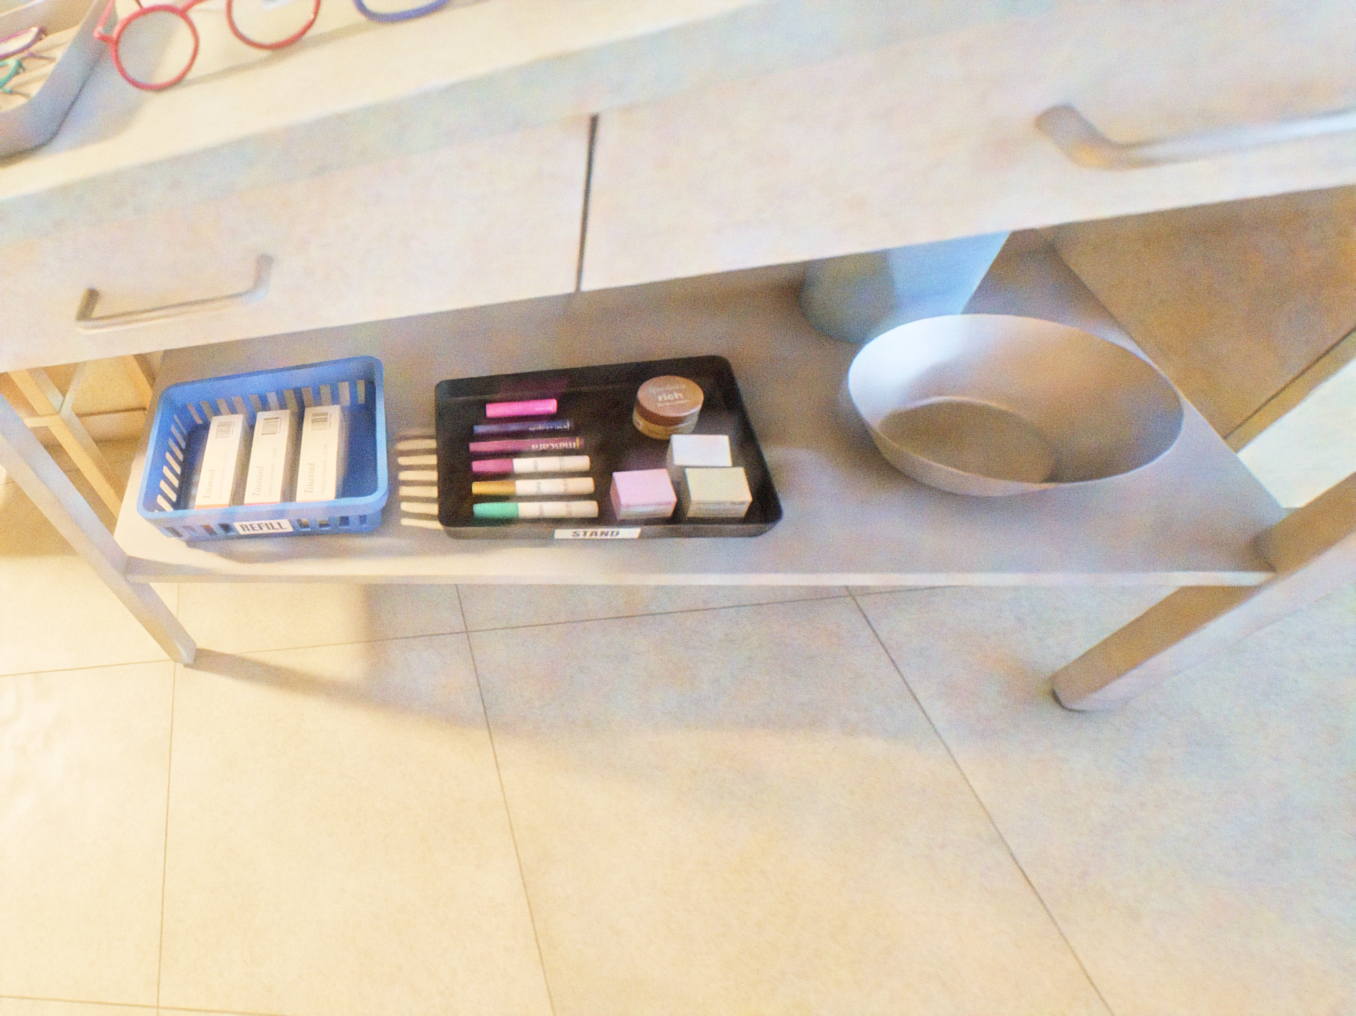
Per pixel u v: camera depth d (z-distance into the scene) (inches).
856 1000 26.34
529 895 31.60
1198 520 22.20
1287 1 10.50
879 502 25.70
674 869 30.40
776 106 12.85
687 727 33.33
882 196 13.75
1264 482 26.78
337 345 40.57
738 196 14.26
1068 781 27.86
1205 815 26.09
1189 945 24.44
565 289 16.74
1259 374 25.01
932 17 10.50
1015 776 28.46
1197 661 24.60
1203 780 26.63
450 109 12.83
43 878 39.62
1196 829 25.96
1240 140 10.66
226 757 40.13
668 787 32.20
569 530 28.06
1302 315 23.62
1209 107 11.68
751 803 30.83
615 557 27.82
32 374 37.46
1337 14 10.51
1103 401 23.65
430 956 31.52
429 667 39.20
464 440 33.47
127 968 35.44
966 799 28.56
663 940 29.17
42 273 19.45
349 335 40.72
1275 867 24.81
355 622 42.33
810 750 31.22
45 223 16.61
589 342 34.50
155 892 37.13
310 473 33.44
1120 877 25.91
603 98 12.21
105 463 44.42
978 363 26.12
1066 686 28.61
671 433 29.40
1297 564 20.31
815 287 30.03
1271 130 10.53
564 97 12.31
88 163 15.68
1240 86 11.39
